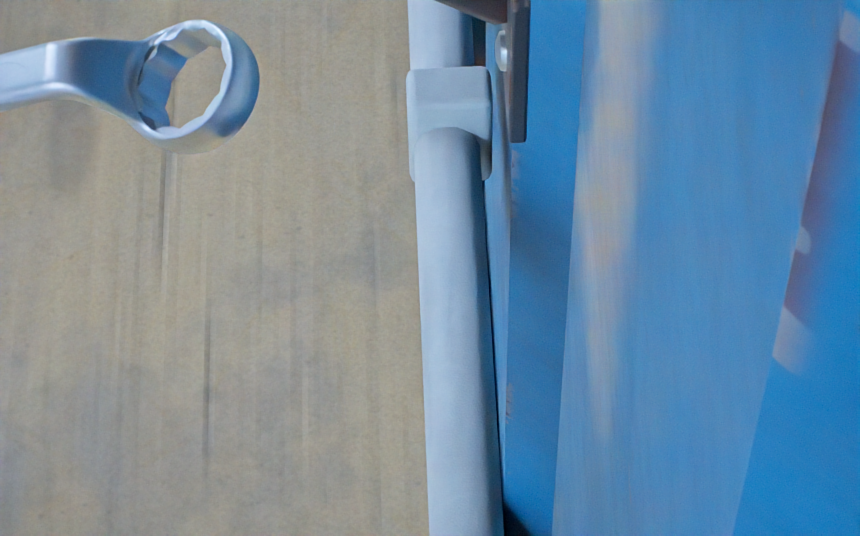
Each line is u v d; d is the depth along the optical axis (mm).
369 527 776
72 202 860
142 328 826
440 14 670
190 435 799
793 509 191
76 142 877
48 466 792
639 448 288
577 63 563
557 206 620
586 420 378
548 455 737
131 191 863
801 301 168
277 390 809
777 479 190
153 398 808
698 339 223
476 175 640
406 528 776
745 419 192
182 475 789
